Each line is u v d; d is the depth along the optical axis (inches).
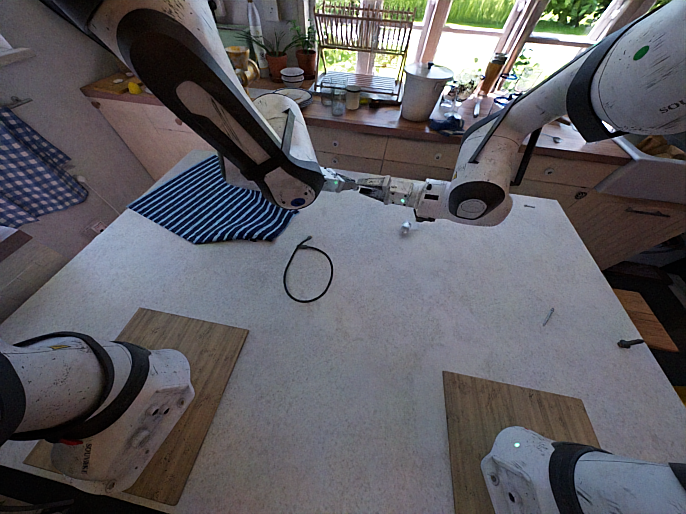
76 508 13.09
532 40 41.74
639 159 33.23
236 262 24.67
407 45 38.52
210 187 31.86
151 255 24.82
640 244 47.03
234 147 8.88
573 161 36.44
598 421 17.21
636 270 60.62
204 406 16.57
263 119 8.93
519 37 41.72
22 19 34.56
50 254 24.61
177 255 24.94
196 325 20.06
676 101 6.74
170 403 16.02
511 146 14.56
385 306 22.21
